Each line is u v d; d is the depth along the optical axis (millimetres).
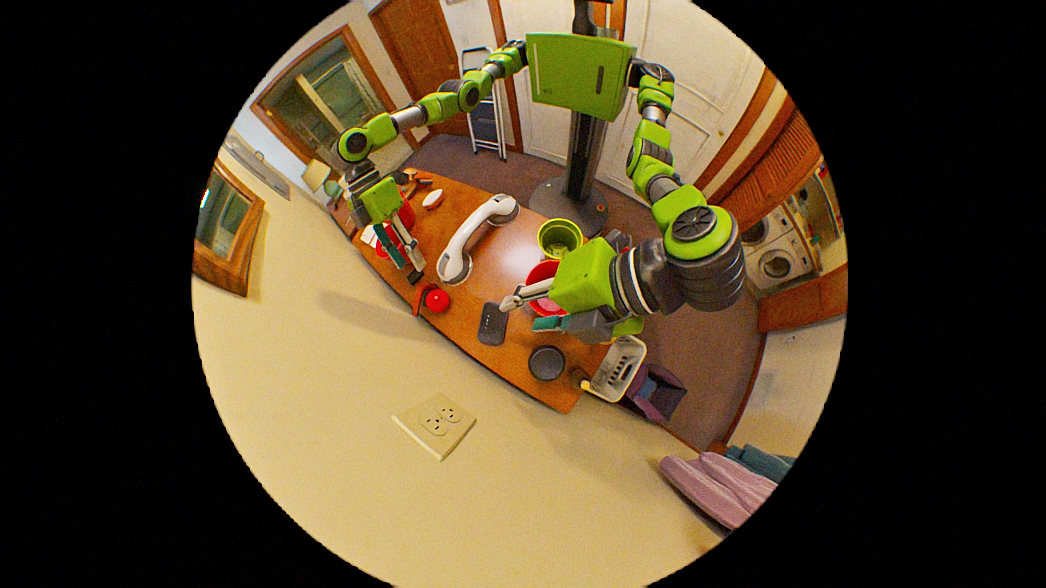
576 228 382
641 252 134
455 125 1686
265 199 157
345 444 68
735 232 65
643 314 144
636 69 217
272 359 58
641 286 133
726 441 623
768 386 496
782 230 433
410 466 95
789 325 435
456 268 436
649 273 120
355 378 145
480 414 252
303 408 60
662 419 716
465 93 287
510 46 281
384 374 193
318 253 306
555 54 263
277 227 179
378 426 113
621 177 1264
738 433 550
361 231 576
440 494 81
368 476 58
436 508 65
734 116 260
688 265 92
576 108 423
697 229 86
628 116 771
